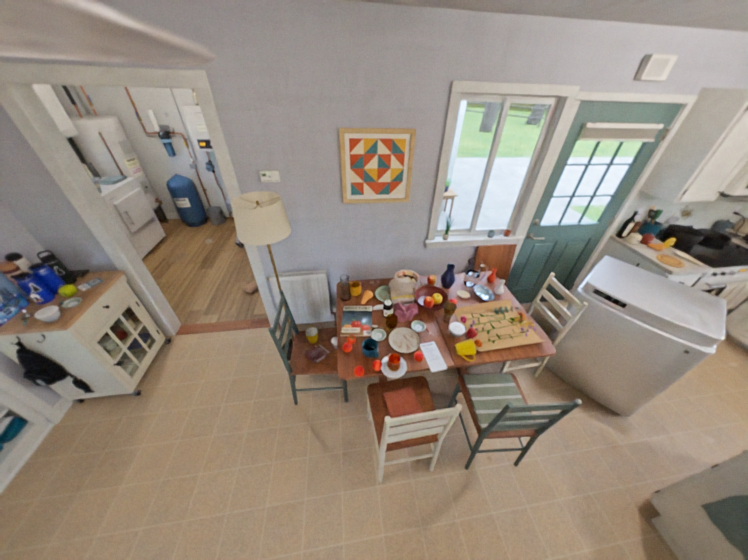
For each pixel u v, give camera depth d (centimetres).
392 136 182.8
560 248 271.1
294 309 253.1
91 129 324.6
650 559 149.8
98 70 141.2
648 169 227.8
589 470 182.9
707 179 205.7
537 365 248.3
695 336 160.8
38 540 147.7
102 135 330.4
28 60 136.5
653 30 168.9
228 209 440.2
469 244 248.4
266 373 232.6
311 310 257.1
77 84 143.4
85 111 355.0
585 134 201.4
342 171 190.8
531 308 233.4
